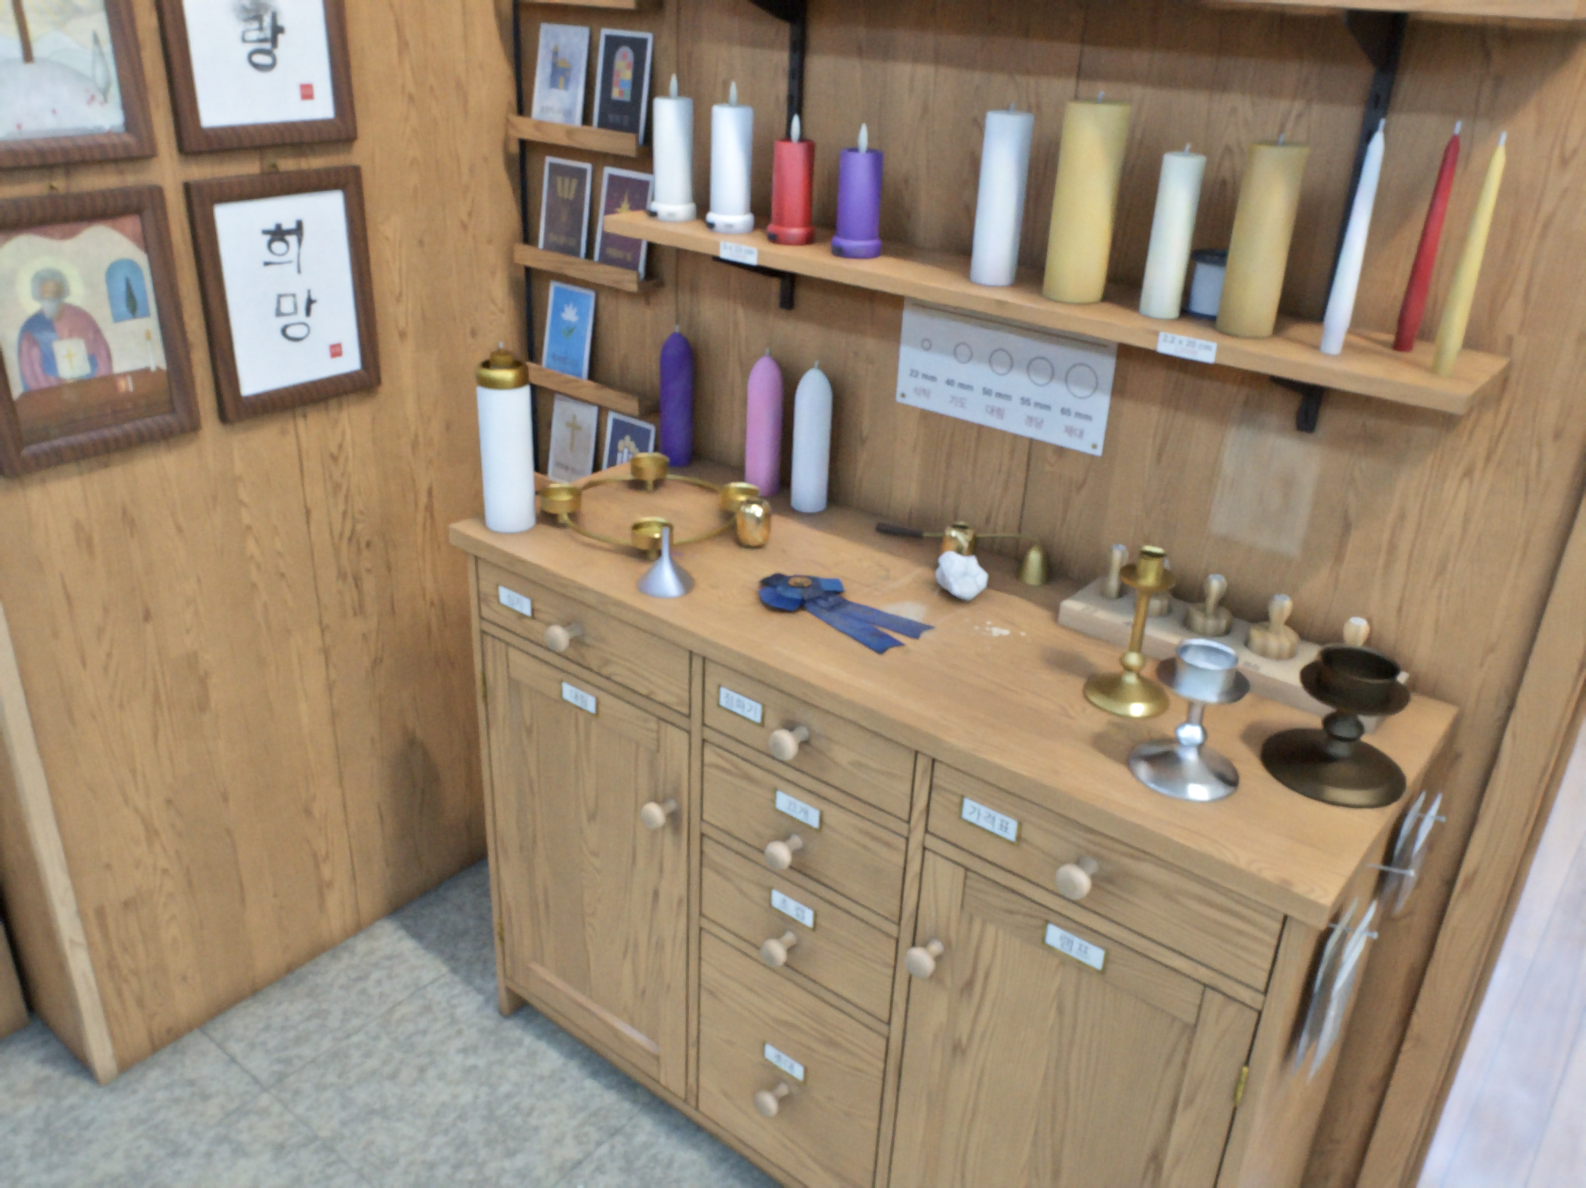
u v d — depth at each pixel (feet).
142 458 5.591
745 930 5.362
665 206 5.585
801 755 4.815
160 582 5.829
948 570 5.166
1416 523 4.509
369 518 6.622
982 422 5.478
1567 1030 7.123
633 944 5.968
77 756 5.768
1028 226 5.067
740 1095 5.764
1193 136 4.565
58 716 5.643
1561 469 4.175
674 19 5.823
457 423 6.884
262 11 5.379
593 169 6.429
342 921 7.309
